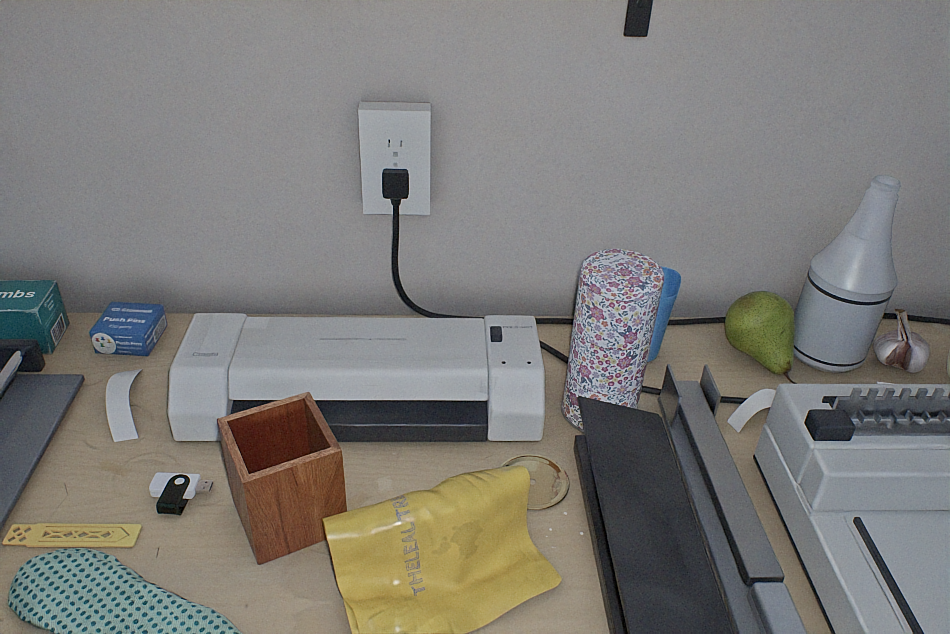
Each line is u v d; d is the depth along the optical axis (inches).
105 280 37.22
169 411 29.72
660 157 34.66
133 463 29.76
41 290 34.54
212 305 38.26
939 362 36.61
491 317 33.43
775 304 34.77
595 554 26.84
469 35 31.32
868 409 27.10
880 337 36.08
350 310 38.73
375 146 32.78
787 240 37.36
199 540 27.03
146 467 29.62
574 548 27.32
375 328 32.62
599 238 36.91
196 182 34.52
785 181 35.57
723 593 25.83
